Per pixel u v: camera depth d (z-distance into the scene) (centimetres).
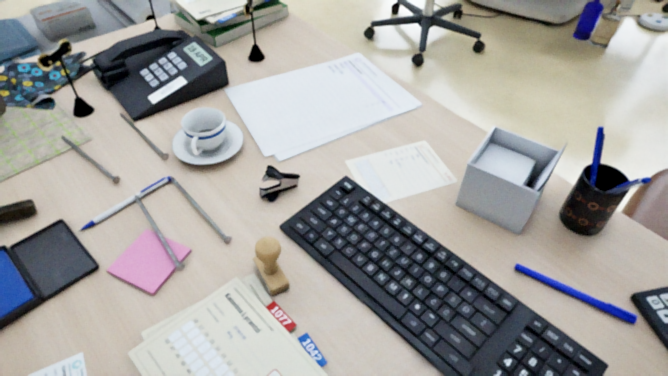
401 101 86.7
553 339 52.8
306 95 87.6
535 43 248.4
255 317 55.7
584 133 197.5
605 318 57.2
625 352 54.2
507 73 228.3
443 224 67.0
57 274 60.1
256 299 57.4
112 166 74.2
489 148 69.4
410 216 67.9
